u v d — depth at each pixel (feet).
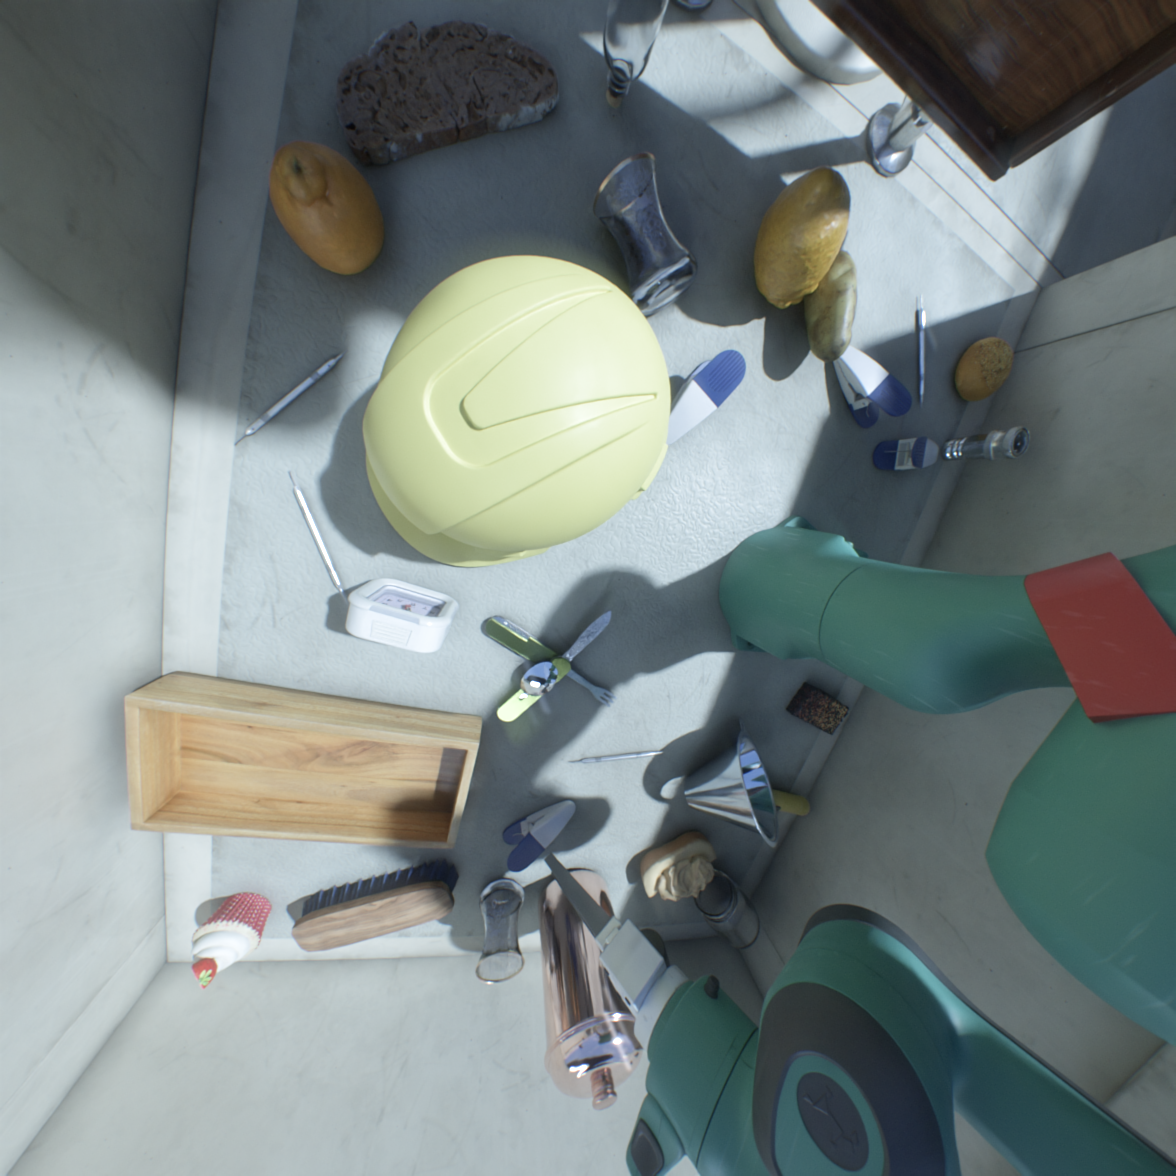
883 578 0.865
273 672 1.105
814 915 0.953
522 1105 1.239
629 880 1.748
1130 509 1.057
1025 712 1.187
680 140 0.967
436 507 0.671
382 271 0.900
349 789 1.235
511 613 1.237
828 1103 0.531
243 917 1.211
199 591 1.000
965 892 1.210
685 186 1.003
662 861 1.624
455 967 1.590
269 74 0.747
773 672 1.584
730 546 1.362
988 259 1.295
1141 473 1.049
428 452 0.601
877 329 1.263
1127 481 1.074
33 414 0.612
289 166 0.625
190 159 0.745
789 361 1.221
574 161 0.927
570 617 1.291
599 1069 1.039
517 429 0.591
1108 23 0.625
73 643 0.772
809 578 1.048
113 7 0.554
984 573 1.395
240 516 0.974
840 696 1.741
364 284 0.899
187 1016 1.188
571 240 0.979
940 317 1.310
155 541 0.921
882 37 0.716
